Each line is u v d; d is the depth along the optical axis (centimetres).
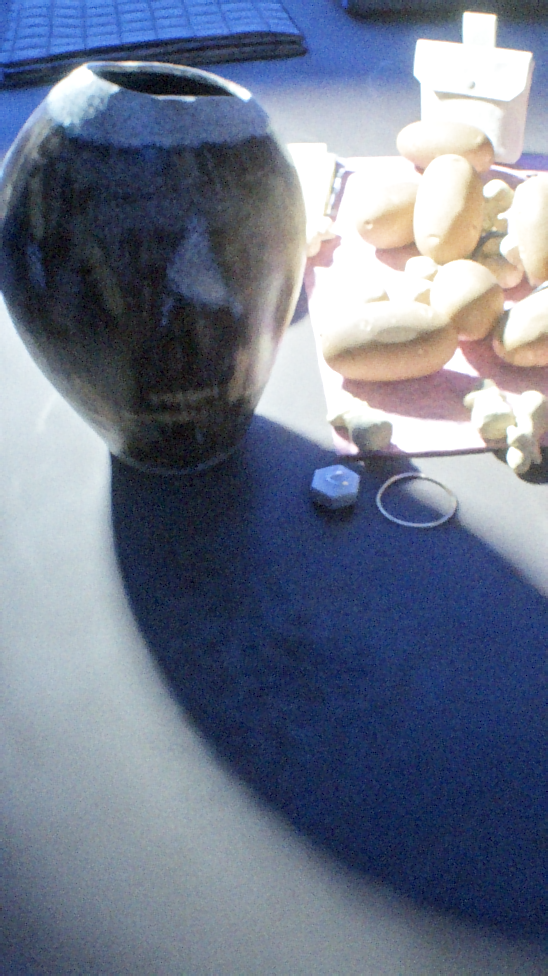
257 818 67.6
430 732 72.0
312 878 64.3
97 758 71.1
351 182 127.8
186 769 70.4
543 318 95.5
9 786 69.4
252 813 67.8
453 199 106.9
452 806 67.7
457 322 97.3
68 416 97.3
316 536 85.6
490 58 124.3
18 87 157.1
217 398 83.7
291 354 103.1
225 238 73.7
